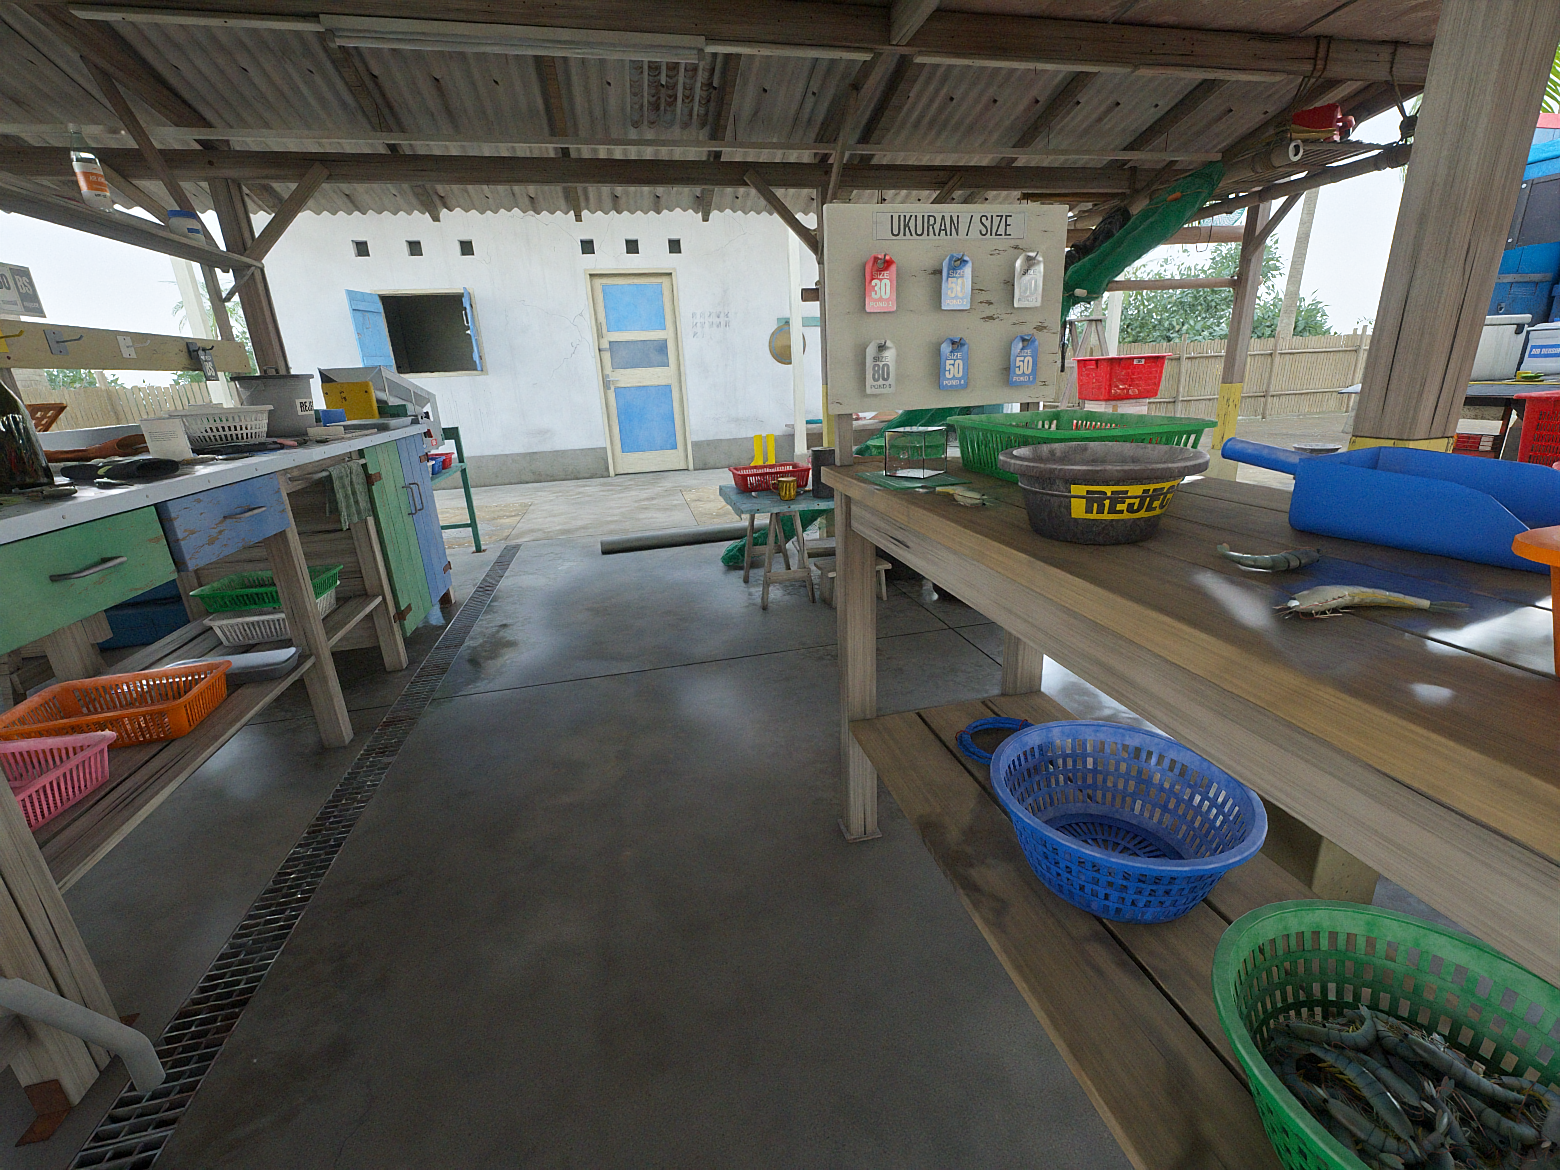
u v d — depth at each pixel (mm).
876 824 1485
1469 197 879
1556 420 2722
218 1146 935
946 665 2316
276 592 2157
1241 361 4322
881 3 2452
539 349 6667
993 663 2314
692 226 6666
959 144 3564
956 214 1185
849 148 3196
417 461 2880
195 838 1594
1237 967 658
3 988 913
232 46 2454
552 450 6969
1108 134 3633
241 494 1564
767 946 1218
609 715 2083
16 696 1959
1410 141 10478
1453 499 558
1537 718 330
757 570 3534
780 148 3128
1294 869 1200
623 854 1471
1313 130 3040
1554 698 348
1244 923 682
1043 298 1268
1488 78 846
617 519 4989
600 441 7053
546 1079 1004
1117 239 3304
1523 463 621
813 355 7307
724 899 1331
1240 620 467
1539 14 825
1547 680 366
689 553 3937
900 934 1230
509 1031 1081
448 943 1258
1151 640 496
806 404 7445
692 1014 1095
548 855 1479
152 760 1365
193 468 1536
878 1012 1083
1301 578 545
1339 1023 657
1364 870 1193
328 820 1638
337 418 2807
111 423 5827
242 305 3031
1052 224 1231
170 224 2320
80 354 1927
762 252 6886
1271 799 445
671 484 6488
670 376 7127
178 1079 1049
